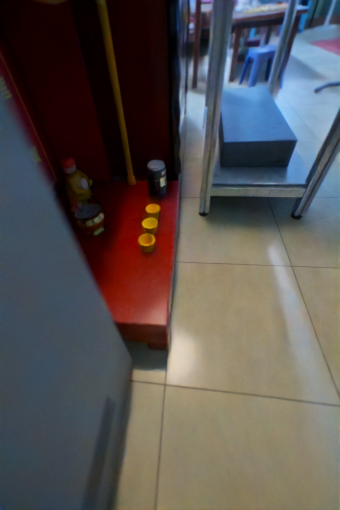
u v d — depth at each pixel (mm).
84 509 288
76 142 808
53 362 205
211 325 652
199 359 592
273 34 4165
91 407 295
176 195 816
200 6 1921
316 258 780
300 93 1937
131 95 754
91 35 660
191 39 2073
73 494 256
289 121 1575
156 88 732
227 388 544
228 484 439
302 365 564
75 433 253
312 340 602
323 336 607
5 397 151
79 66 647
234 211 982
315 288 704
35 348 179
